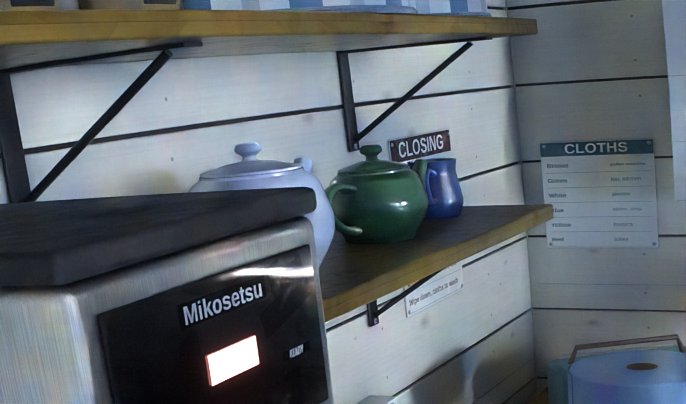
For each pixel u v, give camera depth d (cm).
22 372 57.0
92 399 56.2
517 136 190.7
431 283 163.1
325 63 133.7
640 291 190.0
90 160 100.3
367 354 148.1
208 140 115.0
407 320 157.7
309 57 130.5
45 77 94.4
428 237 119.1
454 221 129.8
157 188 108.6
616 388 141.5
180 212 64.3
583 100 183.0
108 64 101.0
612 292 192.7
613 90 179.7
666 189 181.3
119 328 56.8
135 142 105.3
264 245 68.2
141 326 58.2
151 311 58.8
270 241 68.7
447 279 167.9
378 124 137.7
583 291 195.4
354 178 115.9
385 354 152.6
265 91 123.1
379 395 152.0
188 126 113.0
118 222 62.6
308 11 85.8
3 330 56.7
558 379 171.7
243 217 65.7
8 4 72.4
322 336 75.0
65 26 63.3
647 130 179.3
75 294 54.6
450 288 169.1
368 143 144.4
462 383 176.4
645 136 179.9
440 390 169.2
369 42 114.5
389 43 123.0
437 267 109.0
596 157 185.3
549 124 187.6
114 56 81.7
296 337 71.3
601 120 182.7
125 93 83.4
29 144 93.6
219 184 96.8
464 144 171.1
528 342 201.5
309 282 72.2
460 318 173.8
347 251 115.0
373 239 117.8
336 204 117.4
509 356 193.5
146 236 58.4
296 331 71.3
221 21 76.0
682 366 146.0
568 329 199.5
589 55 179.6
